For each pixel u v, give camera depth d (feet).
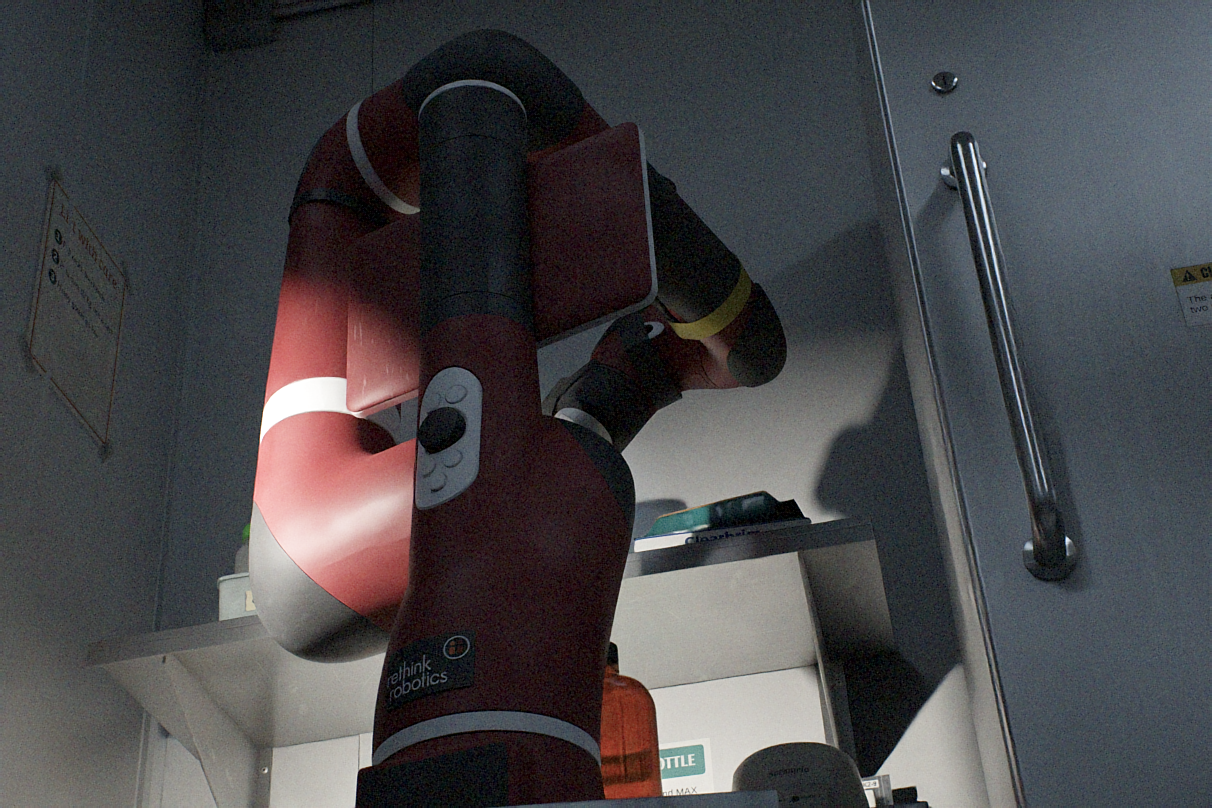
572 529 3.710
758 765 5.266
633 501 3.979
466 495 3.704
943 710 6.793
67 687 6.813
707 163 8.486
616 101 8.822
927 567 7.122
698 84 8.768
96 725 6.996
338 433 4.455
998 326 4.442
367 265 4.531
